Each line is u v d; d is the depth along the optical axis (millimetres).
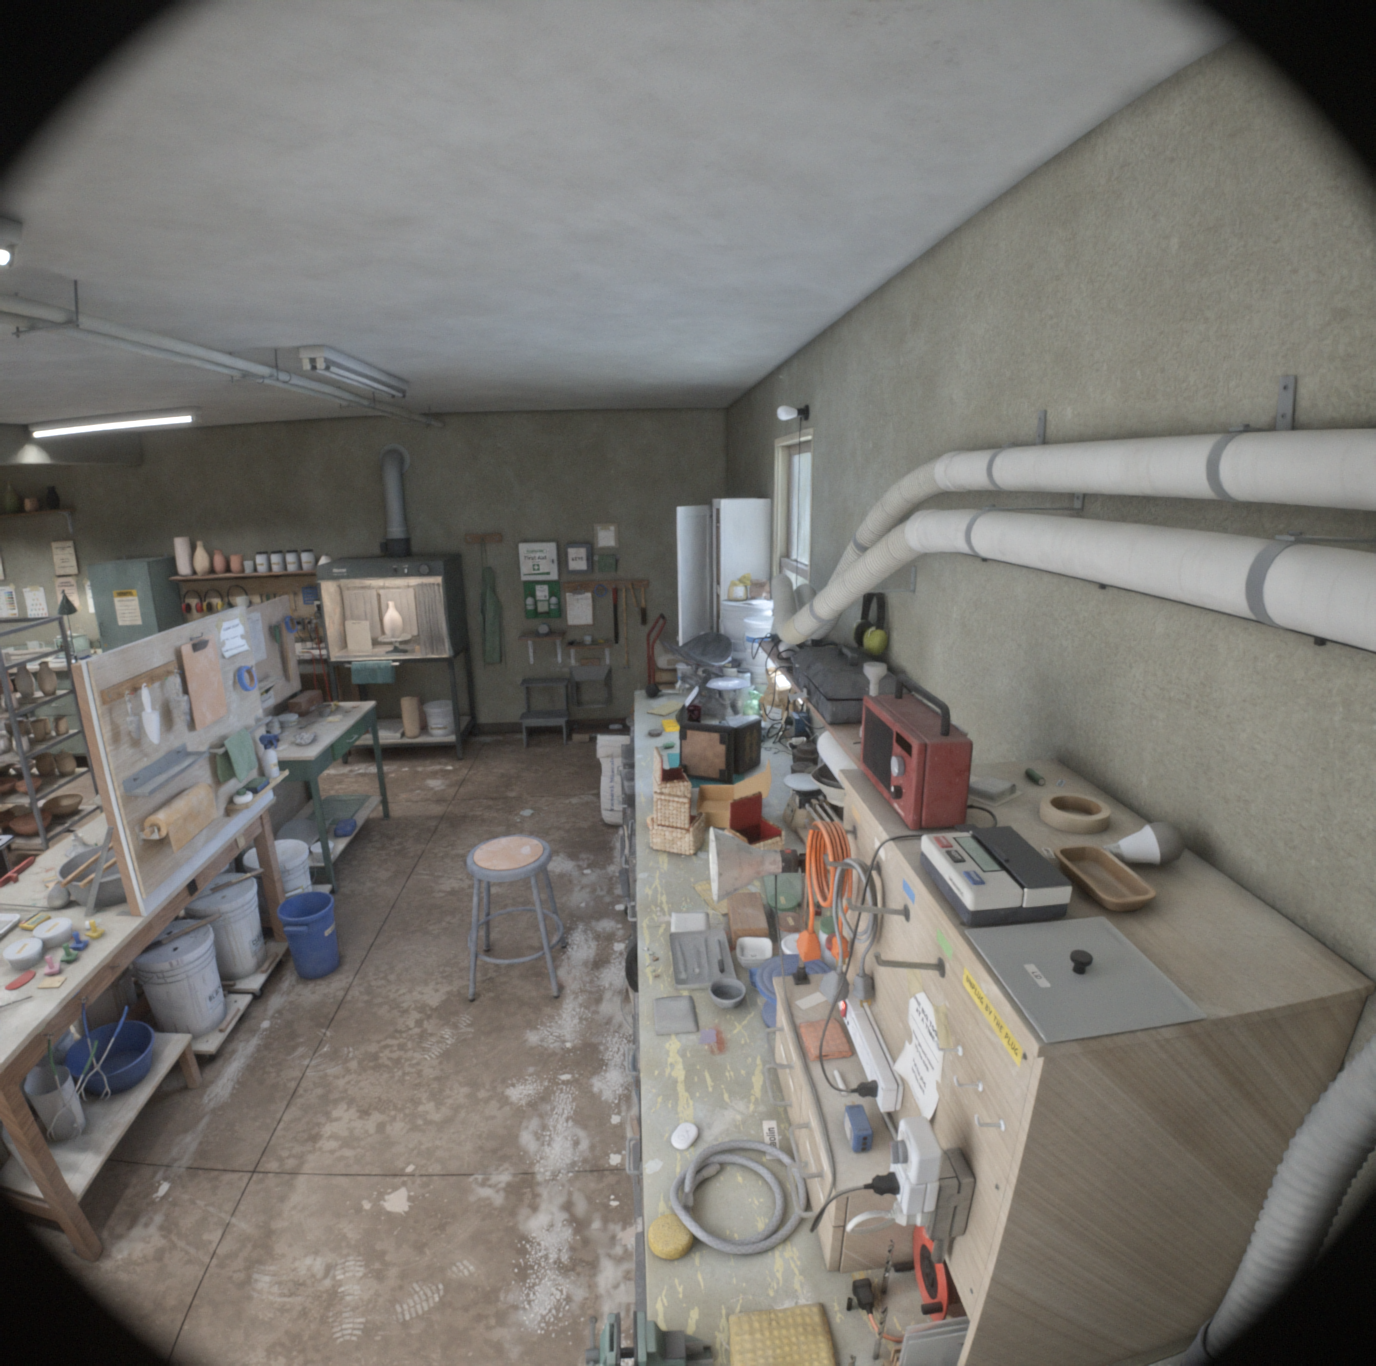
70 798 4224
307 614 6094
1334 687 776
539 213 1588
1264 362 844
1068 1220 753
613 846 4421
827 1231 1065
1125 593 1170
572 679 6315
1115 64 910
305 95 991
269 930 3554
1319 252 729
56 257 1492
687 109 1126
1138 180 1034
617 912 3732
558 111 1119
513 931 3578
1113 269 1128
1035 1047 676
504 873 2951
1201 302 941
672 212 1610
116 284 1789
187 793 2439
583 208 1569
